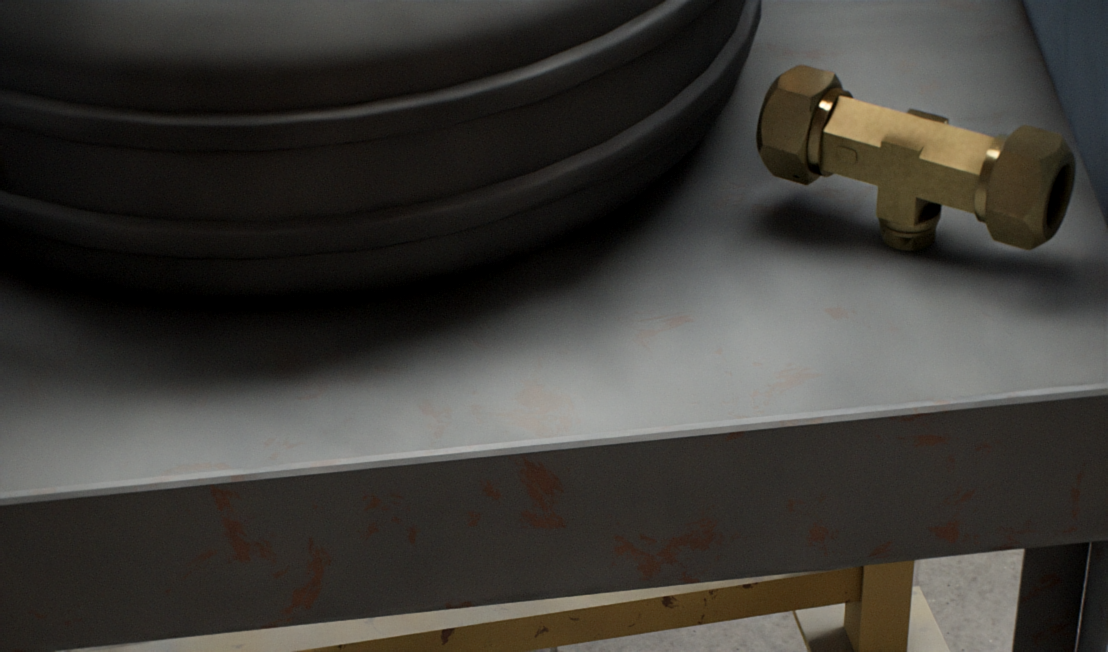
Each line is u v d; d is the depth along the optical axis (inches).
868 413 20.66
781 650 63.70
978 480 21.23
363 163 21.65
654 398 21.84
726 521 21.11
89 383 22.20
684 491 20.85
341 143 21.37
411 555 20.86
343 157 21.58
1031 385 21.88
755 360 22.27
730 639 64.08
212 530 20.41
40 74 21.36
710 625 64.53
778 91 23.42
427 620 51.91
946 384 21.92
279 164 21.53
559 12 21.75
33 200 22.23
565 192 22.63
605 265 23.58
